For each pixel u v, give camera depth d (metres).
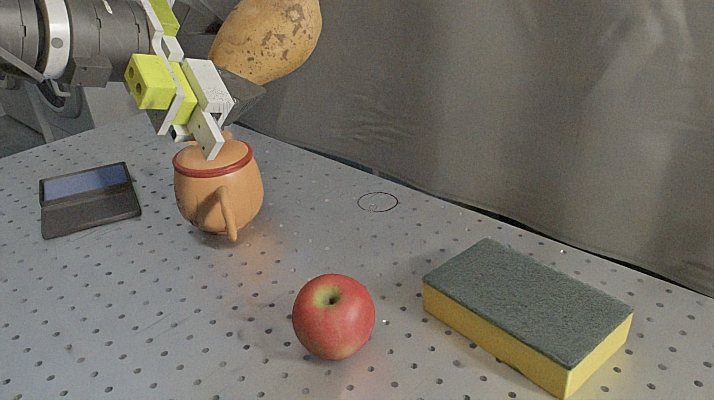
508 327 0.450
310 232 0.653
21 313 0.554
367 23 0.687
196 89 0.392
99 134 0.947
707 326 0.494
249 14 0.449
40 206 0.740
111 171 0.788
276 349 0.493
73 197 0.731
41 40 0.353
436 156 0.688
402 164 0.739
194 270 0.600
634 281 0.550
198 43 0.946
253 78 0.465
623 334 0.469
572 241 0.604
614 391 0.438
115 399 0.455
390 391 0.447
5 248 0.657
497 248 0.544
